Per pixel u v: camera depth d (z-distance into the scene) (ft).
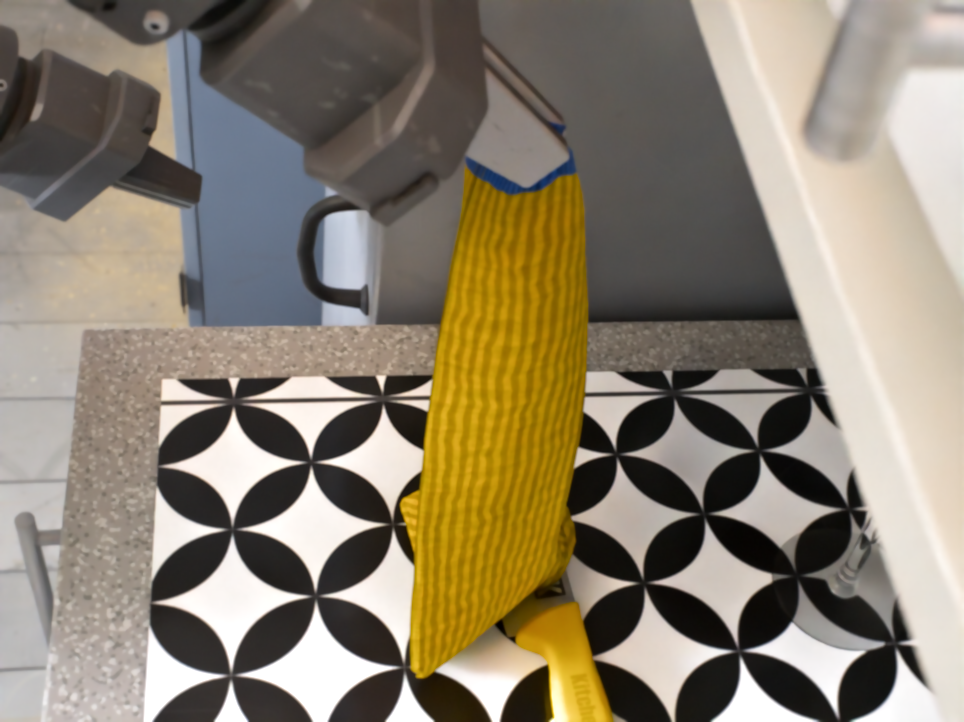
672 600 2.341
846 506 2.509
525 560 2.075
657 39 2.307
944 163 0.857
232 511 2.368
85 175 2.627
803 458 2.573
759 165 1.050
